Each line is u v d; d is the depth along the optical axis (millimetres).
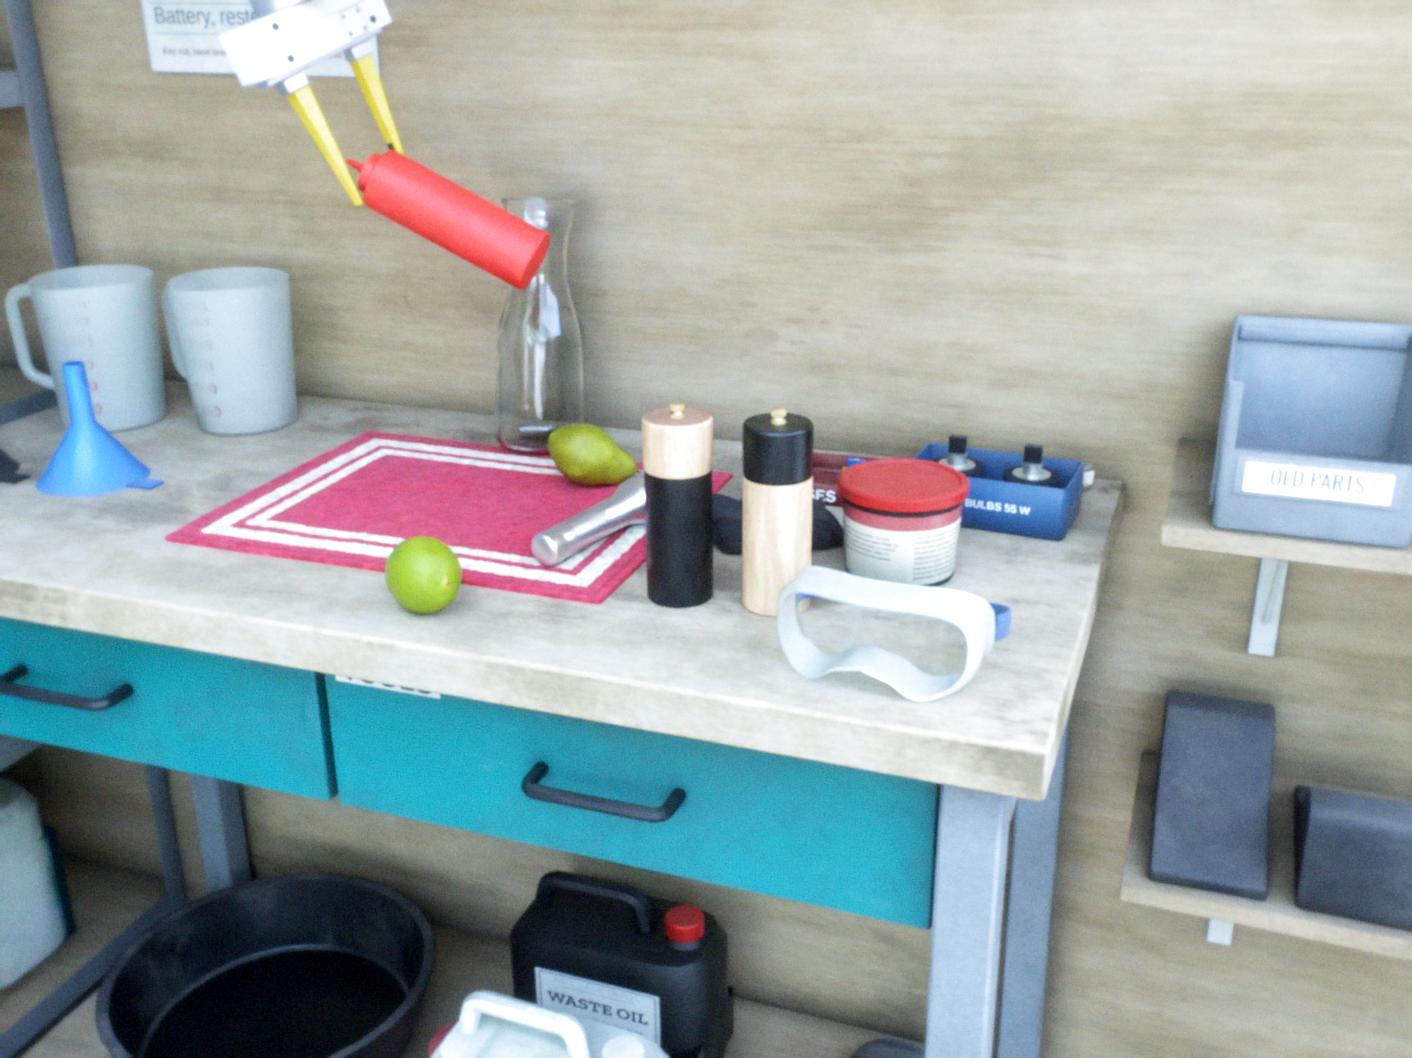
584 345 1592
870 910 1102
